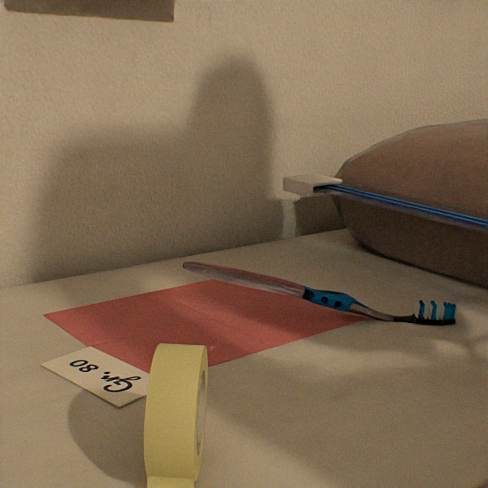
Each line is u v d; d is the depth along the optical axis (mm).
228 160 636
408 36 750
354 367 404
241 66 620
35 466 296
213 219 641
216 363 401
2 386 364
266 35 629
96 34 527
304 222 718
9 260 526
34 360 396
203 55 592
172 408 265
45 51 506
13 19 486
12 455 304
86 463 300
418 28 758
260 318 472
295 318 475
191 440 264
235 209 655
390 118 764
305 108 680
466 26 810
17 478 288
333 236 697
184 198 615
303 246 656
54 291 508
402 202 558
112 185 566
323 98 693
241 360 407
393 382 387
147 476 277
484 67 852
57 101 520
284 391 372
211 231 643
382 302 514
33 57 501
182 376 271
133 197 582
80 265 565
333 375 393
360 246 664
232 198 649
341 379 388
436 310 476
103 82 540
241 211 660
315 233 732
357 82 718
